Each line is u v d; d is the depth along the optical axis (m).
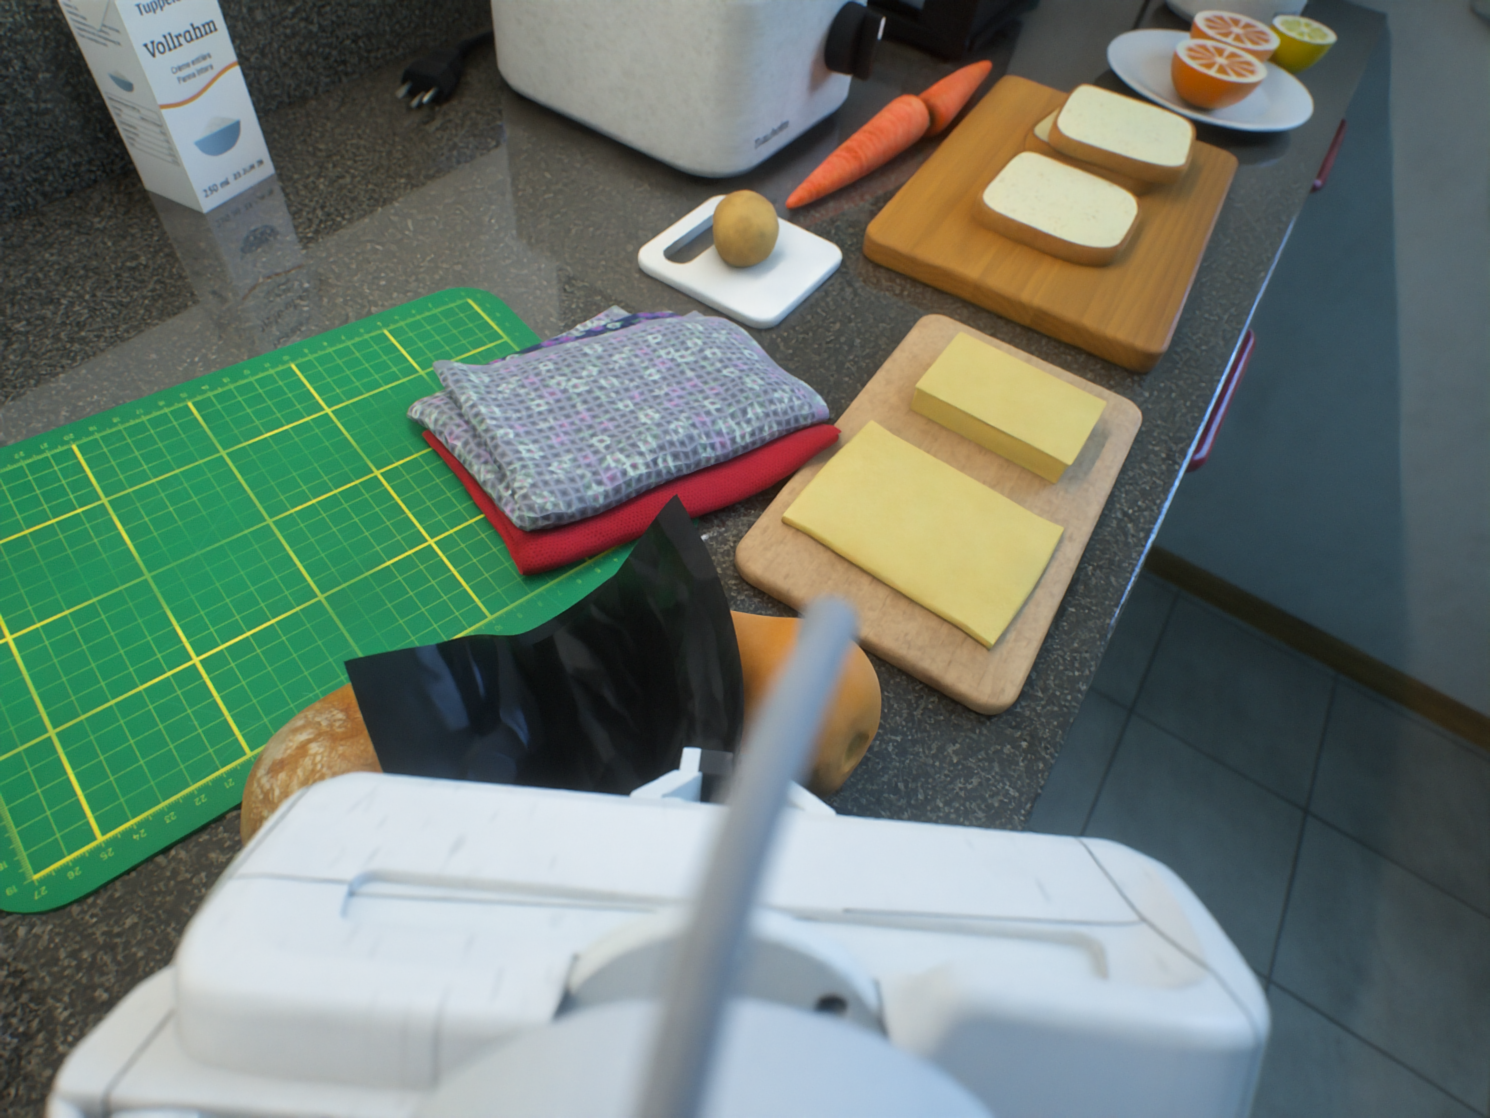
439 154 0.571
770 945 0.138
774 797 0.062
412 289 0.485
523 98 0.628
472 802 0.192
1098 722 1.435
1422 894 1.320
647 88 0.547
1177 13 0.877
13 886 0.280
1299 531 1.438
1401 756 1.466
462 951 0.146
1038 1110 0.135
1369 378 1.228
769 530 0.398
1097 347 0.518
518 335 0.470
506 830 0.182
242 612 0.349
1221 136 0.731
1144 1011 0.135
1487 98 0.974
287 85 0.575
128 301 0.452
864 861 0.184
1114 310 0.525
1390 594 1.421
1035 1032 0.132
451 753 0.259
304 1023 0.133
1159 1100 0.134
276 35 0.552
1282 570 1.503
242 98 0.496
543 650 0.340
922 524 0.405
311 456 0.402
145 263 0.472
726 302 0.500
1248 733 1.457
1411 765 1.458
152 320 0.446
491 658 0.285
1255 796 1.387
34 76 0.456
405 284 0.487
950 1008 0.133
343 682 0.336
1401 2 0.962
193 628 0.342
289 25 0.556
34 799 0.297
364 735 0.264
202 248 0.485
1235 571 1.557
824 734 0.287
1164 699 1.478
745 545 0.391
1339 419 1.287
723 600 0.290
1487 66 0.957
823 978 0.140
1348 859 1.340
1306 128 0.761
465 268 0.502
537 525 0.367
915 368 0.481
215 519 0.374
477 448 0.390
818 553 0.394
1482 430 1.191
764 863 0.059
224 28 0.469
